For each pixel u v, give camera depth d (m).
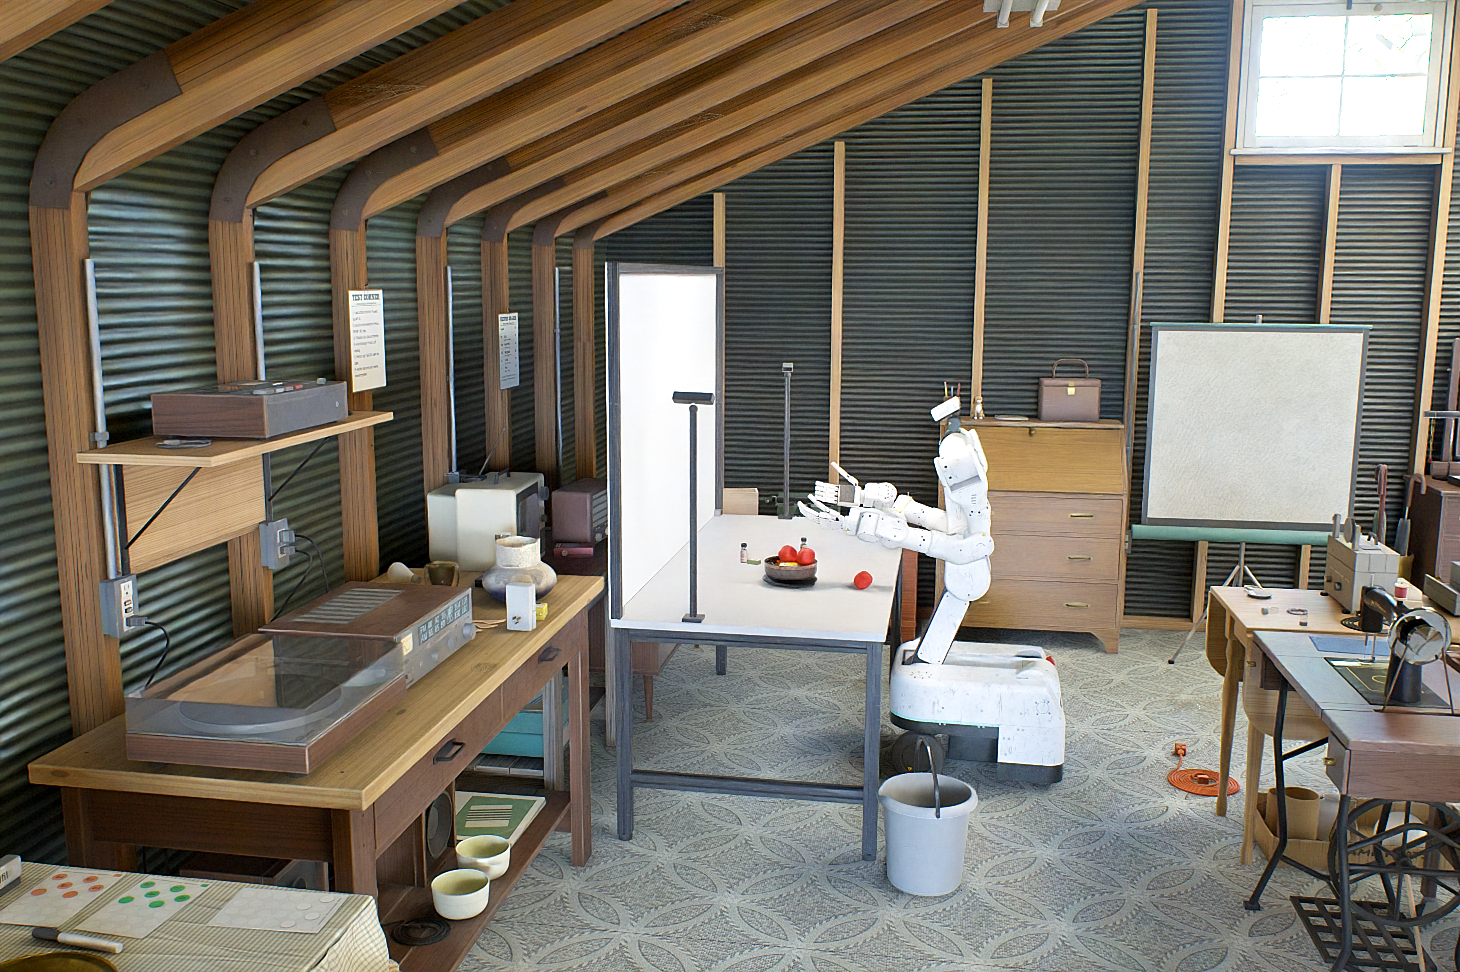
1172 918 3.459
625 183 5.239
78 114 2.330
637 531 4.104
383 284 3.941
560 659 3.440
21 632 2.405
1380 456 6.081
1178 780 4.393
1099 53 5.999
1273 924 3.426
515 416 5.223
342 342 3.619
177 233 2.861
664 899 3.562
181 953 1.563
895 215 6.288
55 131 2.343
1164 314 6.147
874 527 4.215
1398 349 5.988
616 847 3.886
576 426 6.081
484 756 4.098
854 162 6.280
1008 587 5.931
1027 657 4.728
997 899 3.566
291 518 3.423
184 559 2.938
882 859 3.811
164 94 2.295
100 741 2.385
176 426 2.567
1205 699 5.264
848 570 4.453
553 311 5.387
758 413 6.562
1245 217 6.008
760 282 6.450
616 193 5.253
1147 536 5.831
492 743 4.078
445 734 2.529
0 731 2.364
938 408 4.344
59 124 2.339
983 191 6.105
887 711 5.112
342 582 3.729
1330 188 5.841
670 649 5.146
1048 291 6.217
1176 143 6.007
